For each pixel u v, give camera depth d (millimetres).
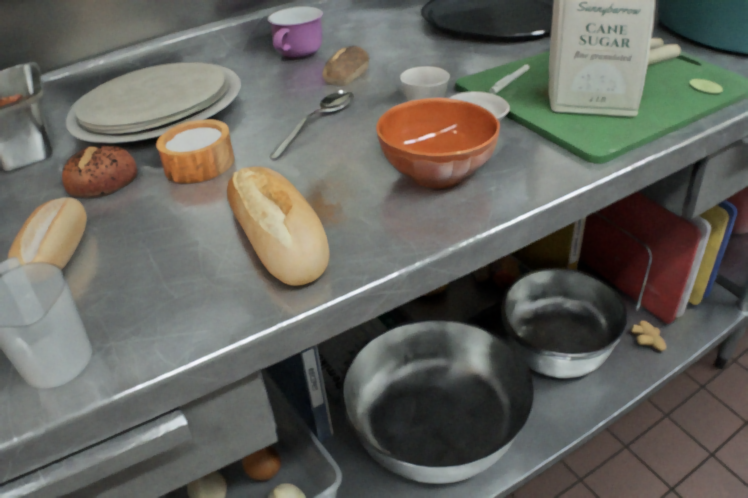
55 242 605
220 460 621
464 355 1328
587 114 801
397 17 1188
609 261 1517
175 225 683
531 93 858
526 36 1036
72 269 634
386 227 654
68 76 956
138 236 672
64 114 955
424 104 738
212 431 592
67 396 497
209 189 736
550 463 1182
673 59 944
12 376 517
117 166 740
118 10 967
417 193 699
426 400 1309
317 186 724
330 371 1376
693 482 1316
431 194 696
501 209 666
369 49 1057
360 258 617
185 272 618
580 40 736
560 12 724
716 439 1398
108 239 671
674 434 1426
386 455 1058
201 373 530
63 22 928
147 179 767
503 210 664
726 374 1550
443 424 1257
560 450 1185
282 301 576
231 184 663
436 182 677
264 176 643
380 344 1294
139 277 616
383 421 1265
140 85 926
